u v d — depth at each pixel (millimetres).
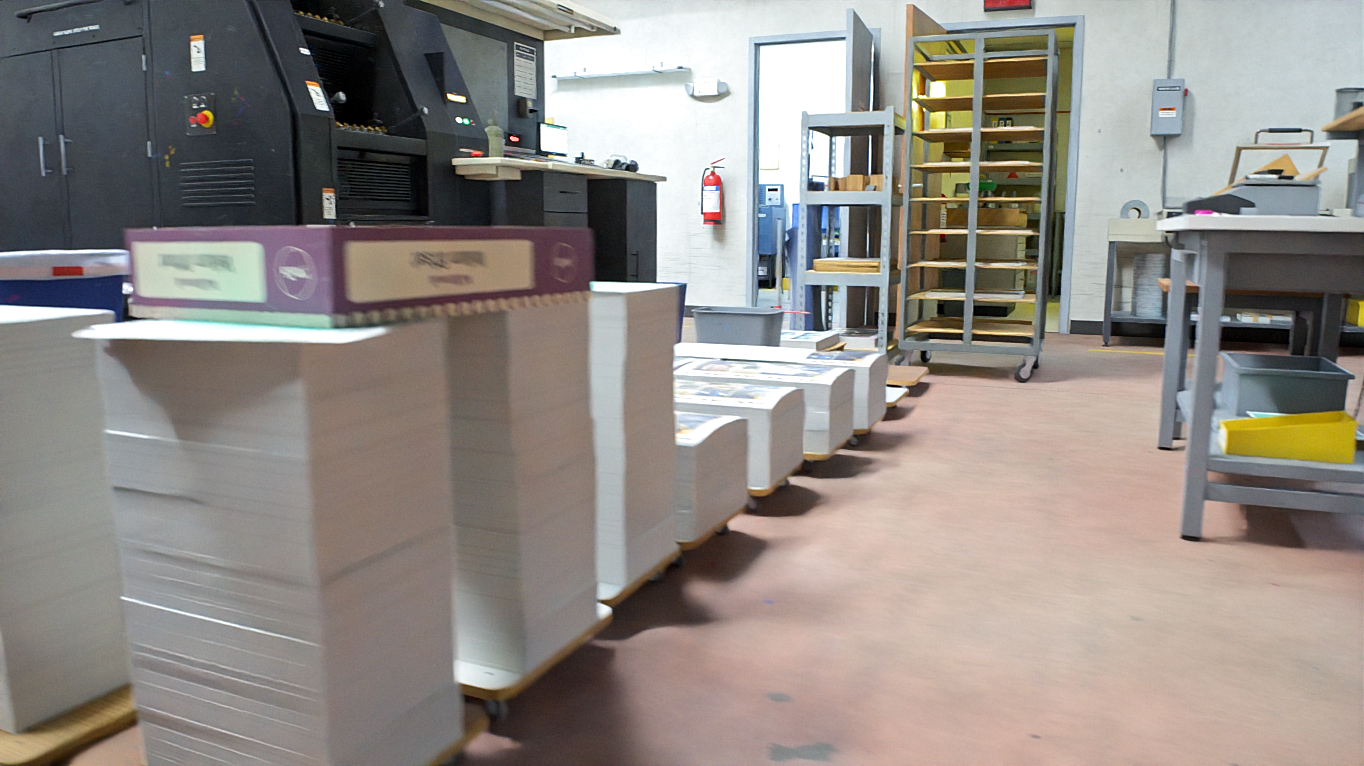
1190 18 6204
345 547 1010
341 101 3362
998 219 8020
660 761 1306
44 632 1229
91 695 1294
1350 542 2203
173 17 3339
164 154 3451
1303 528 2314
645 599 1888
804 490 2684
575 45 7995
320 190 3322
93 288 2590
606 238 5097
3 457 1169
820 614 1814
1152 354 5685
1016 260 5012
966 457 3074
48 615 1233
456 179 4024
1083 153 6596
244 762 1061
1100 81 6482
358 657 1036
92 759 1145
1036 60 4379
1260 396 2665
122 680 1338
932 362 5297
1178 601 1861
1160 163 6413
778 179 12184
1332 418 2247
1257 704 1442
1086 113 6549
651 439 1807
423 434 1118
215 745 1076
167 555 1058
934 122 6675
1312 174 2993
